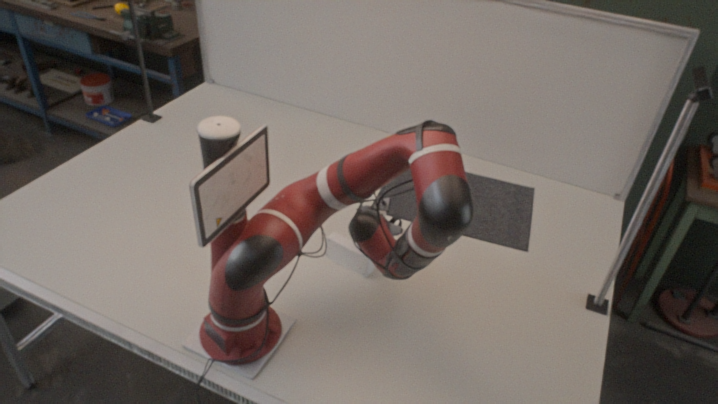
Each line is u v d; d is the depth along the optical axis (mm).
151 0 3198
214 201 1068
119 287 1532
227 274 1181
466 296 1590
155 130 2216
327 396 1301
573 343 1476
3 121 3697
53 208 1787
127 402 2111
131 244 1675
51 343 2303
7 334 1943
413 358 1404
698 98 1132
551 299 1602
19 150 3433
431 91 2136
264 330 1381
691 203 2176
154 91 3801
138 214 1790
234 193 1129
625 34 1739
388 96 2230
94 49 2998
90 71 3988
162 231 1731
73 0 3040
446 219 993
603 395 2273
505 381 1366
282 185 1970
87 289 1519
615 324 2591
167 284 1553
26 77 3626
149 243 1683
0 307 2356
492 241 1789
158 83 3858
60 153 3435
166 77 2833
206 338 1385
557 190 2057
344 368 1367
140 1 3161
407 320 1504
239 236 1185
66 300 1487
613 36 1757
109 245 1665
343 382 1334
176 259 1635
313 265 1652
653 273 2413
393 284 1610
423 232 1051
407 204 1920
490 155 2176
